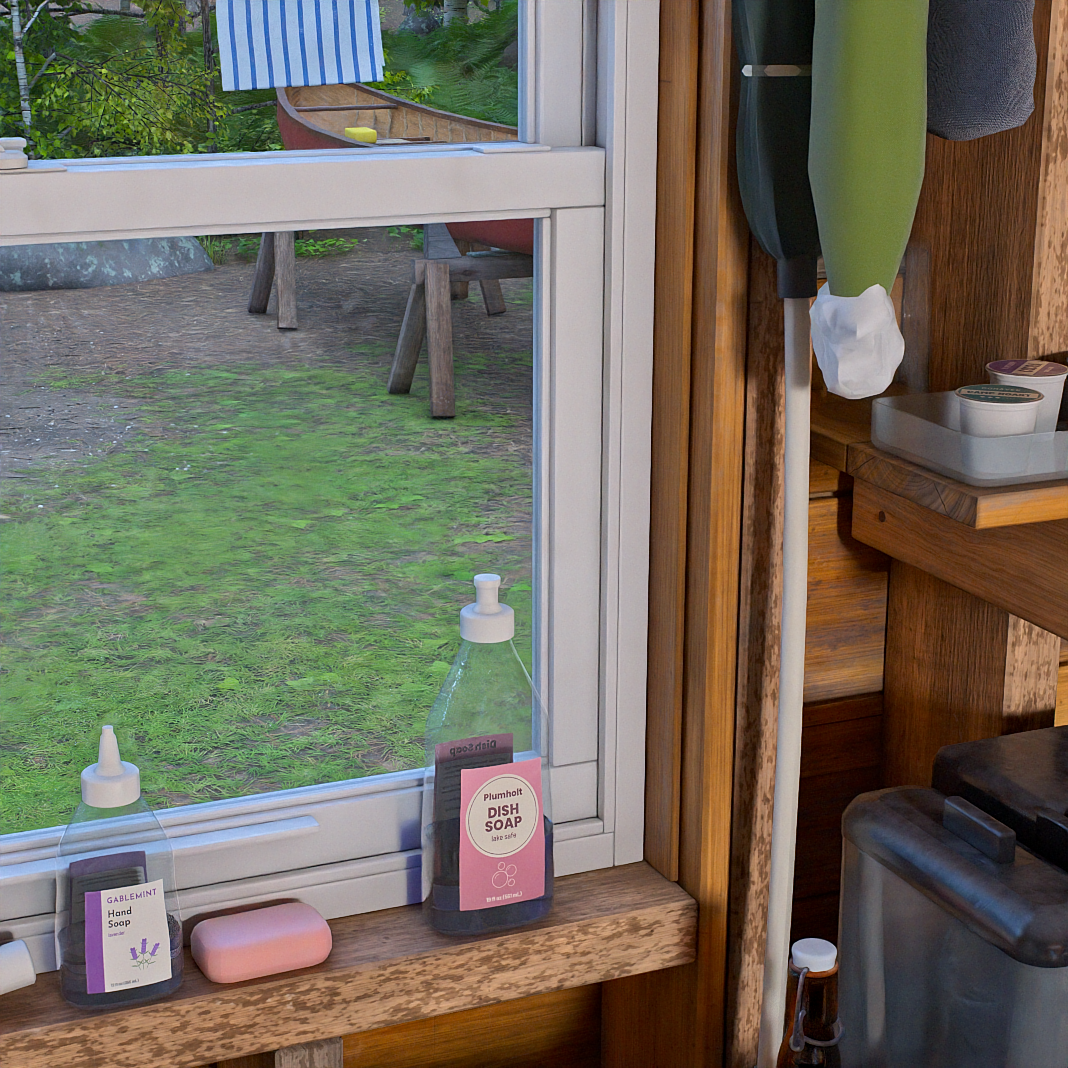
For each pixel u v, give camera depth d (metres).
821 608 1.506
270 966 1.235
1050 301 1.334
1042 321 1.335
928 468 1.236
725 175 1.217
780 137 1.173
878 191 1.103
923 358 1.450
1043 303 1.332
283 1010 1.241
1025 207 1.326
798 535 1.244
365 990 1.260
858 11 1.074
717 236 1.229
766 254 1.242
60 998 1.216
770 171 1.179
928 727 1.494
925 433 1.325
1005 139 1.338
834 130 1.098
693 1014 1.373
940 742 1.482
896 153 1.100
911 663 1.505
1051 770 1.280
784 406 1.274
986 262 1.371
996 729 1.417
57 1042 1.188
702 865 1.339
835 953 1.207
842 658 1.525
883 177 1.099
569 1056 1.519
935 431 1.331
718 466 1.265
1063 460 1.256
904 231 1.122
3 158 1.128
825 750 1.540
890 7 1.079
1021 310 1.342
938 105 1.122
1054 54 1.288
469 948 1.283
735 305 1.241
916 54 1.090
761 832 1.349
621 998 1.479
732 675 1.308
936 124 1.129
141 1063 1.212
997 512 1.183
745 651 1.308
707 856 1.336
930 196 1.421
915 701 1.506
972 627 1.430
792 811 1.284
